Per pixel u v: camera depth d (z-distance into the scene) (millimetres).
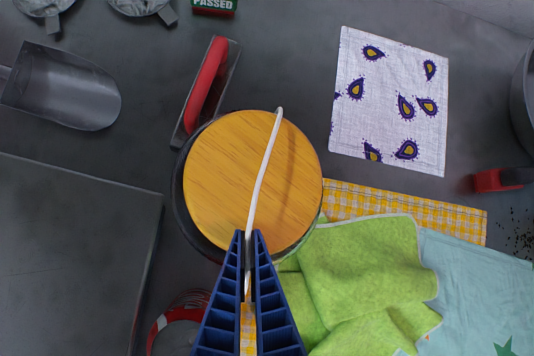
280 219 213
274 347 134
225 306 150
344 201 393
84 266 269
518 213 429
